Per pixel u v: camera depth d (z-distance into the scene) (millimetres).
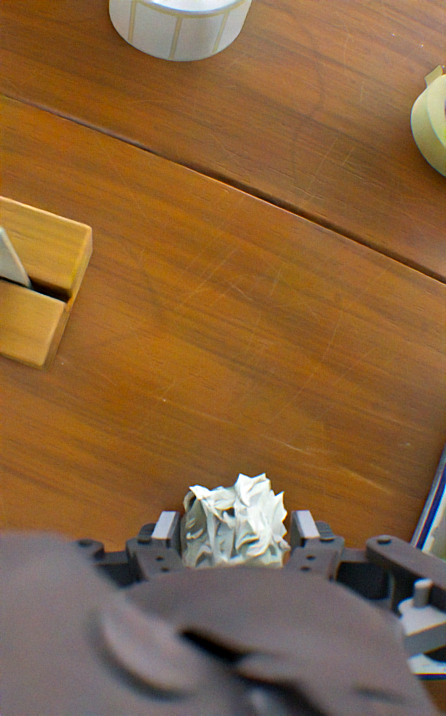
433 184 283
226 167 274
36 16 284
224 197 270
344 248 270
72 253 226
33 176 265
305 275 266
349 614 83
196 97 280
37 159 267
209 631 73
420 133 280
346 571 167
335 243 270
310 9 300
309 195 274
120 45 284
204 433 247
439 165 280
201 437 246
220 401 250
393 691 57
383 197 278
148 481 240
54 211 262
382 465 249
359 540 241
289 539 239
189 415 248
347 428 252
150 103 278
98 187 266
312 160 279
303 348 258
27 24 282
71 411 244
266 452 247
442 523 243
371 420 254
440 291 270
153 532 198
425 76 298
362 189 278
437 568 138
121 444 243
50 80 276
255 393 252
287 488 244
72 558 53
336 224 273
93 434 243
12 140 268
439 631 115
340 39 297
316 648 67
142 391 248
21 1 285
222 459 245
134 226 264
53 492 236
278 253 267
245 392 252
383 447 251
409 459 251
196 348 254
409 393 258
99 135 272
